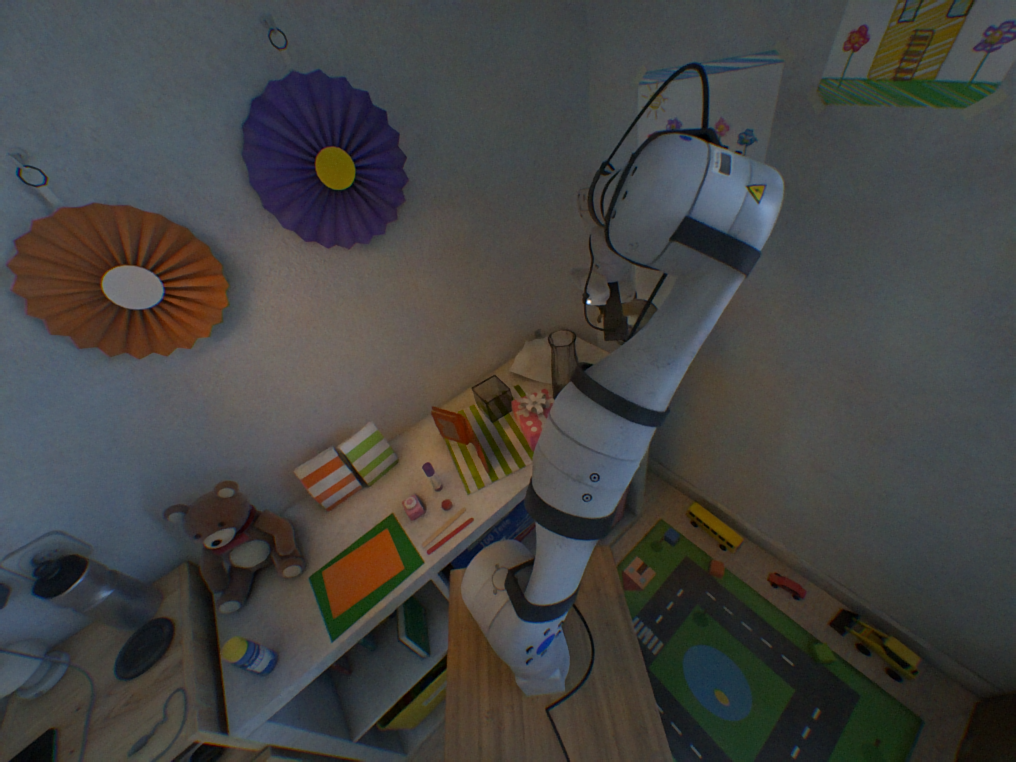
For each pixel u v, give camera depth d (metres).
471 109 0.801
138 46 0.500
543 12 0.807
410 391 1.022
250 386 0.767
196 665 0.666
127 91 0.511
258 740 0.654
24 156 0.481
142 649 0.689
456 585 0.718
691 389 1.224
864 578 1.085
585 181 0.547
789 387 0.959
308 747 0.758
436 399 1.092
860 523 1.003
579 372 0.325
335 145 0.657
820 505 1.072
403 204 0.799
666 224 0.257
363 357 0.894
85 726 0.620
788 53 0.643
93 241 0.532
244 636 0.719
